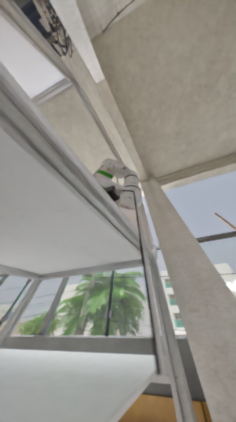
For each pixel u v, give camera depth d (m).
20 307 0.801
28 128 0.207
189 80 1.187
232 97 1.287
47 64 0.585
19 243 0.590
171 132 1.517
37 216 0.442
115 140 1.535
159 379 0.393
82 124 1.432
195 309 0.501
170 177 1.944
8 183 0.334
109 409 0.194
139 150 1.670
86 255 0.720
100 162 1.784
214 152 1.716
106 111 1.266
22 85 0.649
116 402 0.210
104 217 0.396
